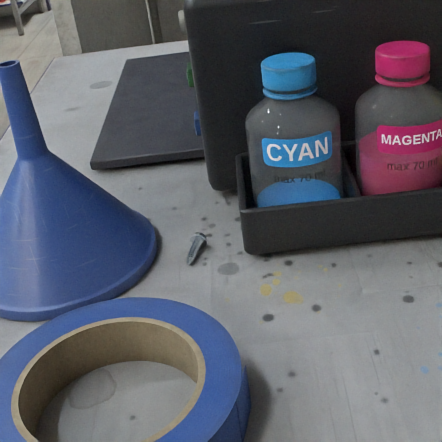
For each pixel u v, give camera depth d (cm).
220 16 38.3
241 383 26.7
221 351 28.4
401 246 37.8
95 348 31.4
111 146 51.4
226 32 38.8
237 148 42.7
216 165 43.3
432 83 40.8
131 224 39.1
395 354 30.5
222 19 38.4
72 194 36.6
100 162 49.6
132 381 31.0
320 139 35.8
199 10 38.1
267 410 28.5
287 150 35.8
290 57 36.4
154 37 219.3
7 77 33.8
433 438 26.2
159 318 30.8
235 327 33.5
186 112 55.7
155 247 39.9
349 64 40.0
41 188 35.9
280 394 29.2
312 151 35.9
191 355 29.4
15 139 35.7
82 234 36.3
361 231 37.3
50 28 411.6
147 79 64.2
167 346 30.9
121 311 31.6
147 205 45.3
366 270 36.3
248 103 41.2
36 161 36.1
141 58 70.4
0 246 36.3
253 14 38.3
